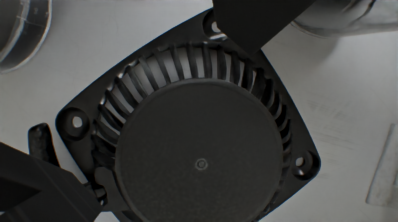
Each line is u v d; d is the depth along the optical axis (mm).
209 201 148
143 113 139
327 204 203
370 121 199
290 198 199
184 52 179
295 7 51
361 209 207
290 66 187
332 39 188
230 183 148
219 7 68
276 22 58
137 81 147
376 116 199
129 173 142
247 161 148
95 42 173
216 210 149
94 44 173
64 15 169
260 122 146
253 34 66
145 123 140
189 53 155
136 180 143
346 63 191
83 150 170
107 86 167
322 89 192
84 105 167
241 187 149
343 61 191
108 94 162
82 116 174
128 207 154
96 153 162
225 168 147
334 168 200
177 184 145
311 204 201
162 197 145
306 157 192
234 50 172
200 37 169
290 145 159
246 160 147
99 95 167
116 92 178
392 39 193
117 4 172
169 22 176
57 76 173
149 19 175
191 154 144
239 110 144
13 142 174
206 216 149
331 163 199
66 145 168
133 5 173
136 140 141
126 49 176
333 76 191
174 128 142
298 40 186
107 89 166
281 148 148
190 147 144
